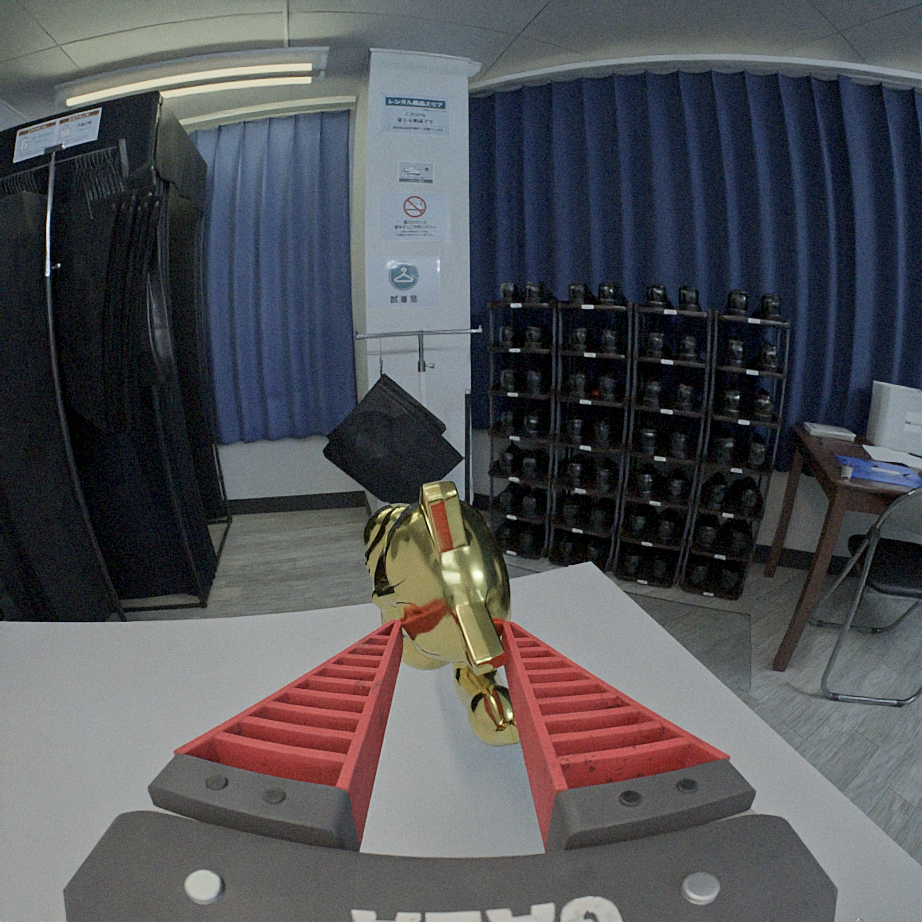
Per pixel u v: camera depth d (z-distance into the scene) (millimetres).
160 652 443
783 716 982
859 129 1034
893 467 1019
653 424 1748
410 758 351
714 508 1565
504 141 1846
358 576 1905
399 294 1771
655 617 1571
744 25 932
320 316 2170
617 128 1550
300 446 2452
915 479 908
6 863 126
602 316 1910
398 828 274
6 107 805
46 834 168
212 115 1633
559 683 116
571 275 1921
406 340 1840
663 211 1600
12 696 290
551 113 1685
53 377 851
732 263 1528
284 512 2531
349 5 1017
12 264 634
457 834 271
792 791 254
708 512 1568
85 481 1250
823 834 201
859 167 1078
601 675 455
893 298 1182
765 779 276
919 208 997
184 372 2028
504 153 1865
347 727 93
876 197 1118
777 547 1675
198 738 71
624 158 1598
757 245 1453
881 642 1147
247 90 1503
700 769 67
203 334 2027
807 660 1182
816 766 773
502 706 156
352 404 2360
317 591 1775
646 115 1479
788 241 1383
